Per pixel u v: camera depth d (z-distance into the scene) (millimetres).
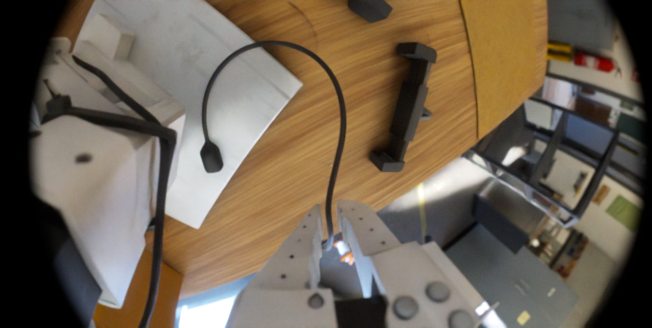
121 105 64
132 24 65
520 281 1458
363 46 137
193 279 186
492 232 1859
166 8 71
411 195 1449
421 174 230
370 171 197
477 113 219
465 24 154
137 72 77
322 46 128
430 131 202
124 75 65
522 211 1435
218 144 123
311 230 82
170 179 79
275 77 118
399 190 228
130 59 74
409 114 153
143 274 121
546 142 1969
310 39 123
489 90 207
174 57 87
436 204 1680
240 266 200
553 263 1550
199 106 107
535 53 219
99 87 55
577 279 1159
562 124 657
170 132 51
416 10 135
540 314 1027
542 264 1427
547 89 1794
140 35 71
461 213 2061
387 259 50
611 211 1009
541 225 1766
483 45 171
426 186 1472
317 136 159
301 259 64
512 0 155
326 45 128
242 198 160
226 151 127
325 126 157
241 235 178
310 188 180
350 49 135
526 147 2179
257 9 101
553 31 1076
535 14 184
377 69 150
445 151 228
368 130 173
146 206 53
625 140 1015
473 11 147
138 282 110
